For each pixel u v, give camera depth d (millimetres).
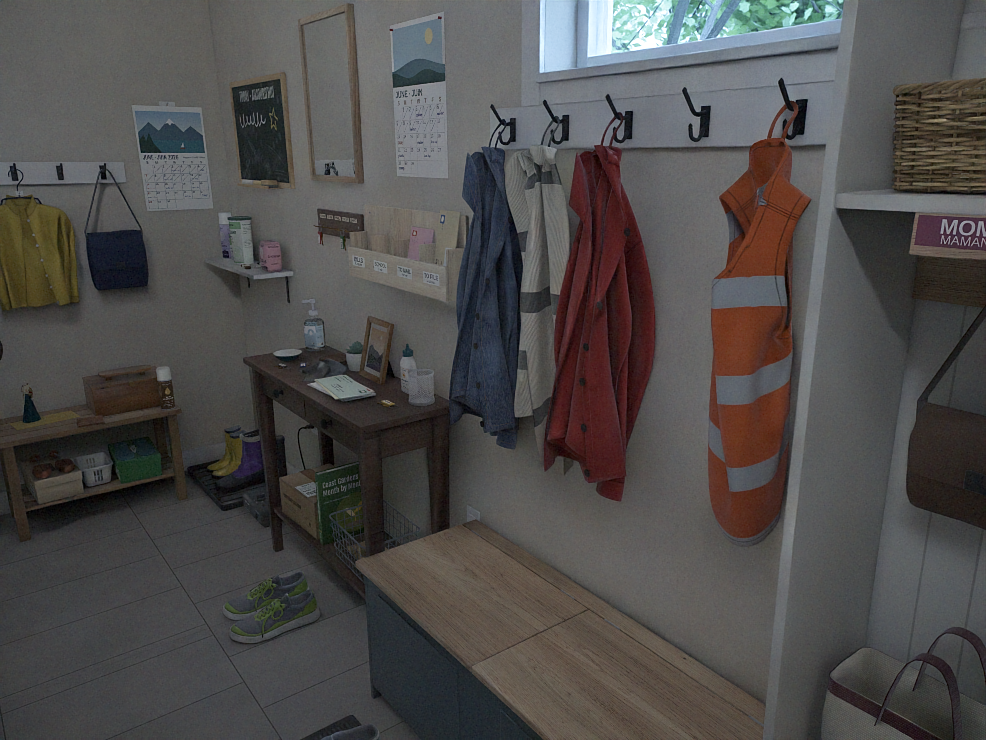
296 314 3371
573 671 1714
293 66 2944
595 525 1978
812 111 1303
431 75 2213
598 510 1958
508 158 2000
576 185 1597
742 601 1633
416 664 2009
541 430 1966
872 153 1042
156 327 3717
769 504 1430
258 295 3719
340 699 2306
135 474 3497
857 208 992
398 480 2851
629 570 1903
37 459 3400
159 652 2534
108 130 3417
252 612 2705
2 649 2567
